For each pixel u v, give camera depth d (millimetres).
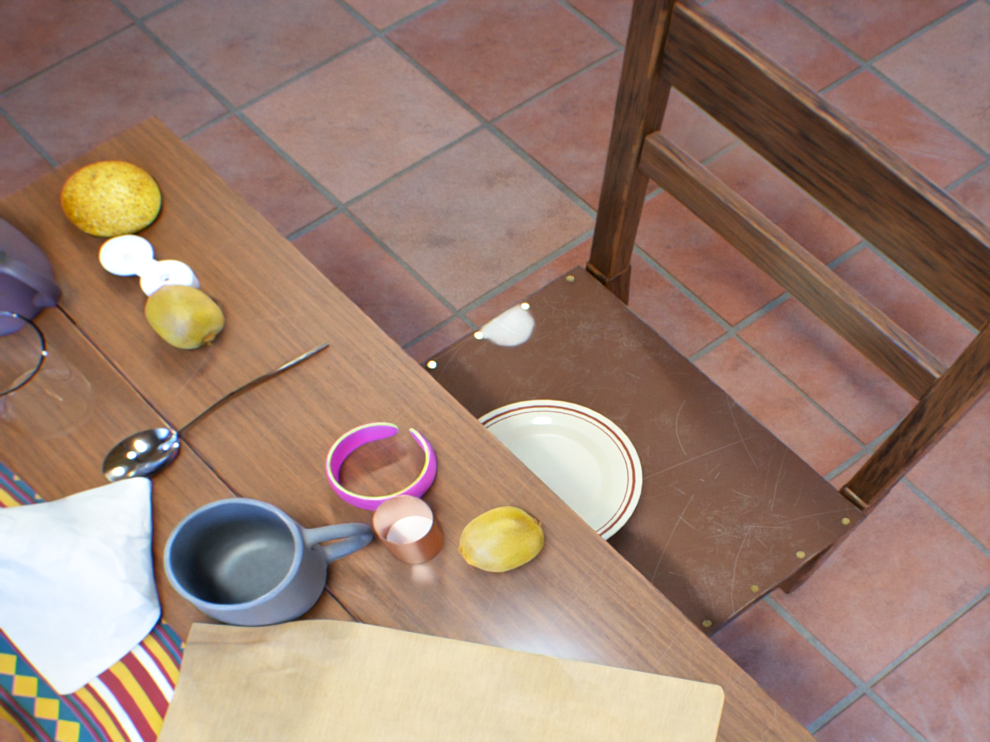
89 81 1838
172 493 819
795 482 1147
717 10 1919
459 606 796
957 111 1861
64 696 766
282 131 1812
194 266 882
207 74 1848
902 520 1614
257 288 877
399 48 1877
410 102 1837
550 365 1184
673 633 794
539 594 801
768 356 1697
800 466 1153
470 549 772
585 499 1129
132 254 871
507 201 1776
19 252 820
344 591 798
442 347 1688
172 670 774
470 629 791
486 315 1708
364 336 865
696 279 1738
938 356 1704
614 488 1126
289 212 1761
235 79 1845
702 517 1132
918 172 784
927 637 1560
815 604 1570
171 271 859
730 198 963
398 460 832
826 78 1875
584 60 1874
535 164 1804
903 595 1577
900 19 1925
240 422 839
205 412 827
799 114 814
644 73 905
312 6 1901
